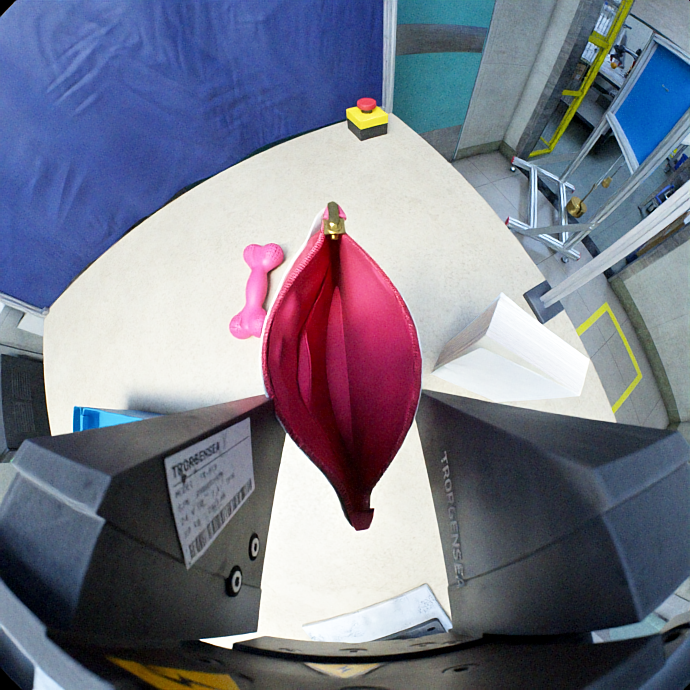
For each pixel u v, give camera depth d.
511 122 1.202
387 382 0.128
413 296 0.394
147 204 0.455
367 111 0.434
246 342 0.391
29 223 0.269
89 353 0.408
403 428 0.095
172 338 0.401
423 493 0.327
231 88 0.338
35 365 0.833
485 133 1.260
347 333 0.182
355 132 0.480
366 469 0.116
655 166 0.451
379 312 0.127
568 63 0.607
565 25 0.428
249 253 0.384
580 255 1.236
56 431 0.371
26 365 0.767
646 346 1.047
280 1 0.203
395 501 0.327
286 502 0.333
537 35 0.570
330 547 0.314
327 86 0.411
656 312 0.910
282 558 0.311
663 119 0.338
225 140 0.430
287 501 0.334
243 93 0.362
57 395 0.391
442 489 0.070
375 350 0.141
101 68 0.159
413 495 0.327
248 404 0.074
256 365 0.382
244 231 0.442
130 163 0.350
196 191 0.483
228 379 0.379
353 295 0.149
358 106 0.424
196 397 0.375
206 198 0.473
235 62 0.292
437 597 0.282
